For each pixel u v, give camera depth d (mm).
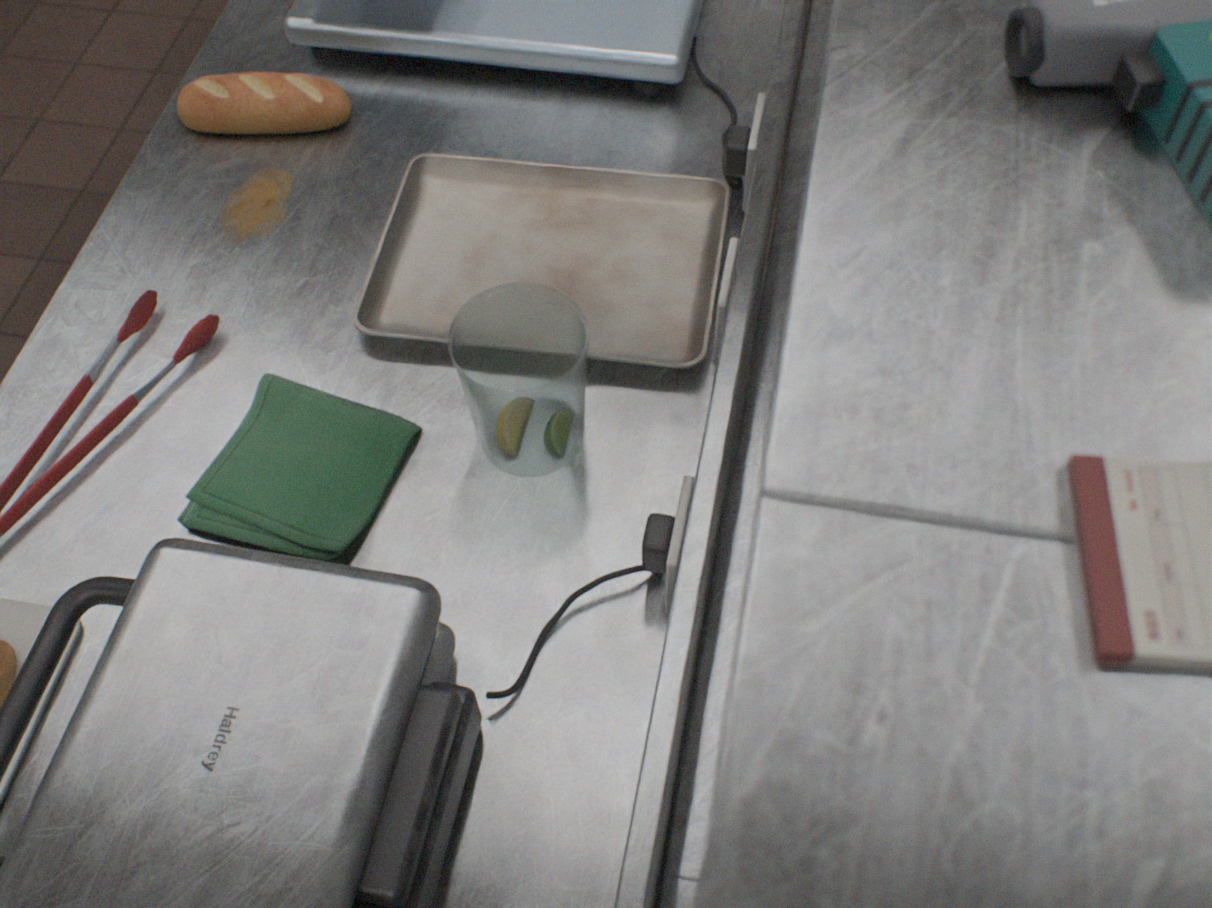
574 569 1004
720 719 927
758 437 1072
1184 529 404
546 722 930
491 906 855
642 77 1311
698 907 349
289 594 863
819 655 391
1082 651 389
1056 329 463
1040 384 448
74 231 2513
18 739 845
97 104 2736
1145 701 379
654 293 1165
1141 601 390
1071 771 367
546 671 953
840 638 394
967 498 422
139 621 855
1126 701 379
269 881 751
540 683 948
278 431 1076
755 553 413
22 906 748
